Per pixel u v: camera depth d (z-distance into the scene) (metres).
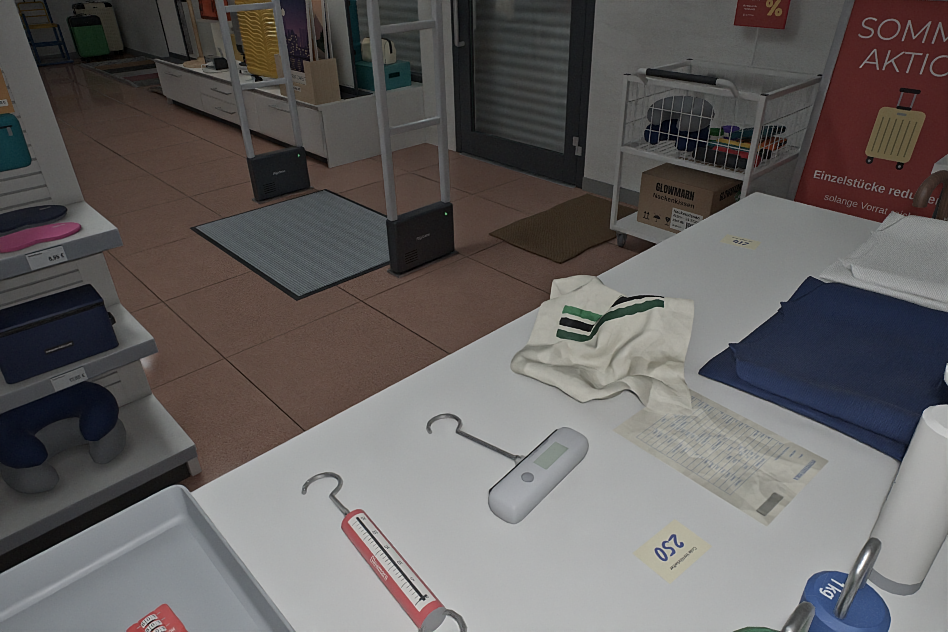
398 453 0.673
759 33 2.786
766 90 2.852
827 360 0.779
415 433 0.699
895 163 2.475
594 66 3.452
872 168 2.534
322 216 3.500
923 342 0.794
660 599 0.521
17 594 0.517
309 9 3.869
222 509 0.610
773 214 1.220
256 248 3.150
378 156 4.462
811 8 2.607
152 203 3.735
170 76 5.654
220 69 5.228
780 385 0.705
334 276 2.876
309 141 4.278
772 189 2.995
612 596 0.524
